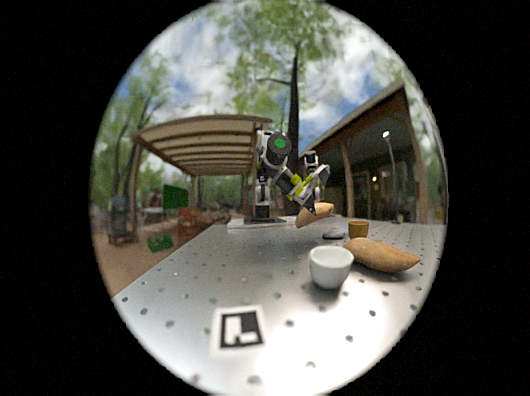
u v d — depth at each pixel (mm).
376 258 115
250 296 127
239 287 145
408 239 142
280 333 69
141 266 785
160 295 74
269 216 653
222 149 3551
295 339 59
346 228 450
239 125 2391
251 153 3969
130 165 2912
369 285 95
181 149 2921
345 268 105
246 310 100
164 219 4914
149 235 2049
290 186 302
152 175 8214
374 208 2821
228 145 3145
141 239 1597
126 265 562
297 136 1697
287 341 58
